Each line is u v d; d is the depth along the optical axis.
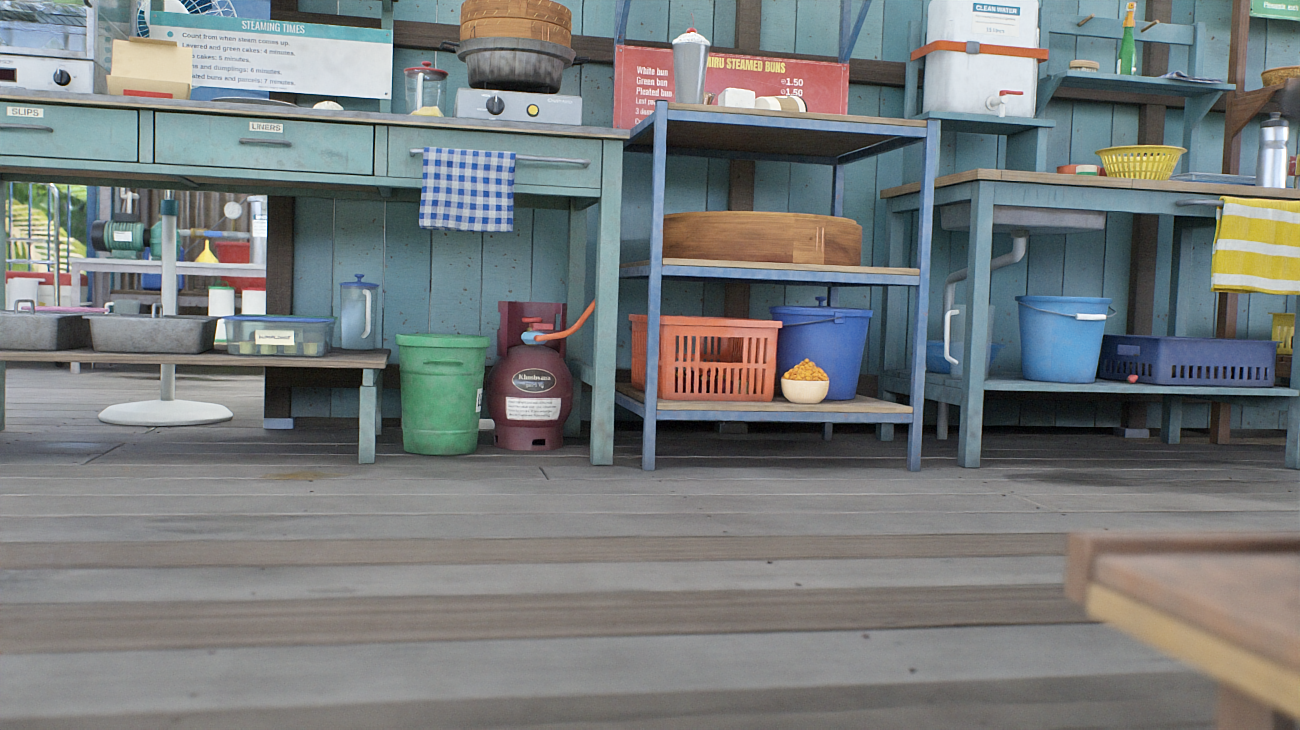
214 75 2.996
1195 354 3.023
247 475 2.350
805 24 3.431
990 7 3.202
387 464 2.578
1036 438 3.610
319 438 2.977
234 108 2.432
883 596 1.545
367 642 1.271
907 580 1.645
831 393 2.848
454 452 2.740
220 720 1.019
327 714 1.042
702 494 2.319
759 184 3.433
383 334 3.234
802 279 2.660
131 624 1.295
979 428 2.847
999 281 3.617
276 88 3.030
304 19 3.092
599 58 3.264
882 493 2.404
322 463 2.557
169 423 3.133
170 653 1.203
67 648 1.208
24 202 13.317
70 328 2.550
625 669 1.206
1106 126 3.660
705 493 2.328
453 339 2.692
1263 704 0.620
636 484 2.413
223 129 2.456
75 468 2.366
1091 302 2.934
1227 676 0.603
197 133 2.446
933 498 2.370
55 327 2.462
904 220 3.537
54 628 1.270
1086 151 3.651
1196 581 0.668
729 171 3.412
